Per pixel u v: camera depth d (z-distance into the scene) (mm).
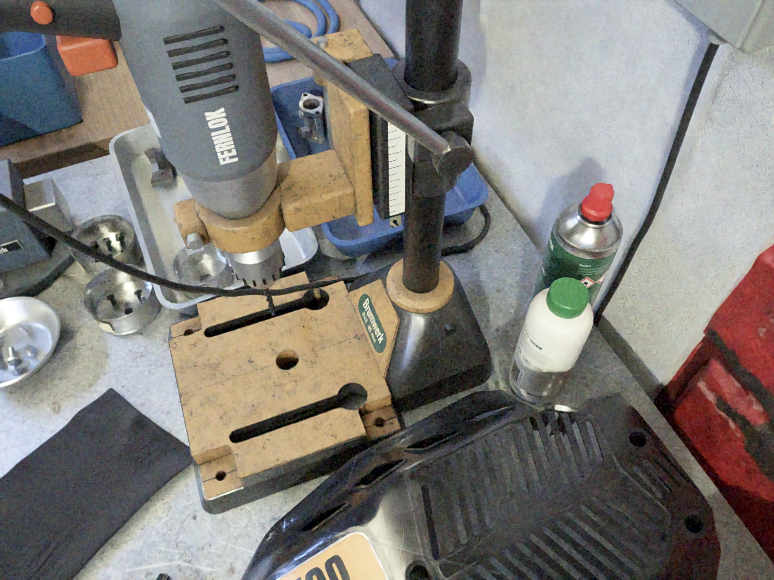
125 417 649
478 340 631
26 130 895
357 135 403
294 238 789
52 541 581
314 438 591
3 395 673
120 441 635
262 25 267
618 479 495
